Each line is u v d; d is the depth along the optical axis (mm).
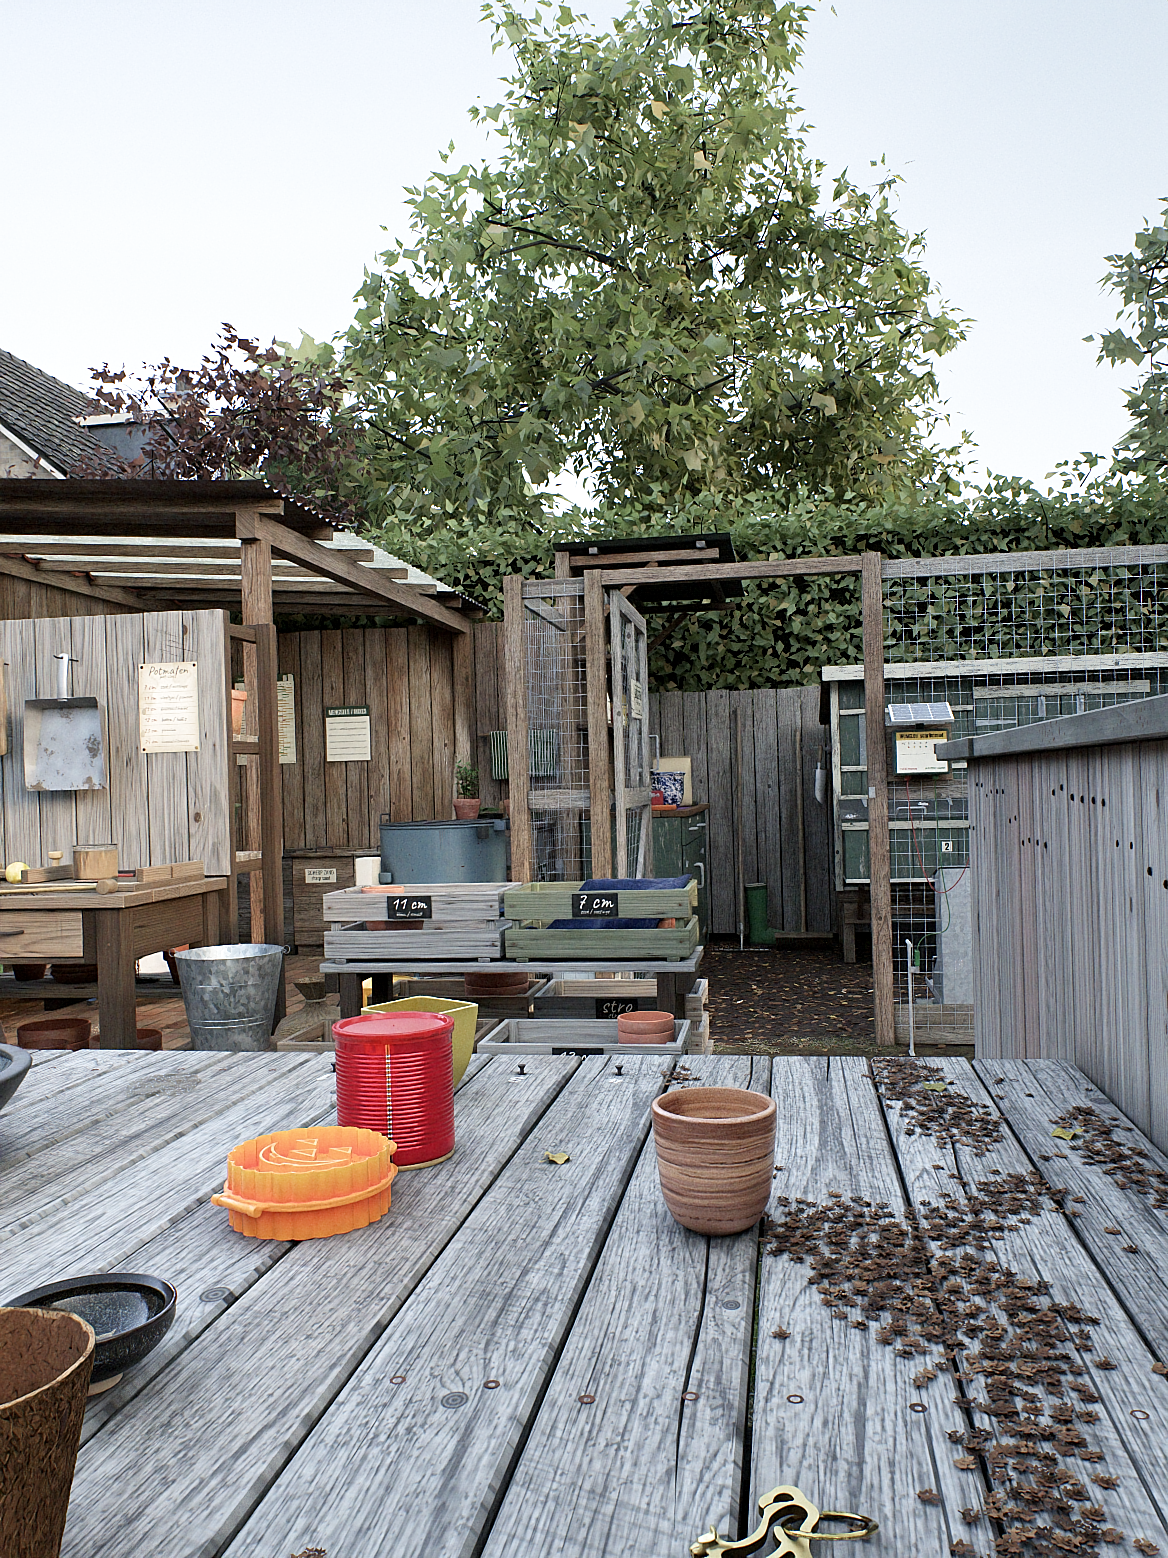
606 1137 1066
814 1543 492
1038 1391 607
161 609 8020
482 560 8346
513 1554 491
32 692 3336
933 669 6417
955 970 4590
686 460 12164
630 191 13235
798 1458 554
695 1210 816
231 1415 606
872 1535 497
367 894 2949
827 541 7823
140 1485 547
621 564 5926
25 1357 502
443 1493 535
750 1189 815
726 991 5886
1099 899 1195
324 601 7506
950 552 7612
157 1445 580
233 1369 655
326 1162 872
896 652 7685
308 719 8104
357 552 5815
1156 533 7495
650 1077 1278
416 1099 991
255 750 3542
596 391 12024
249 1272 788
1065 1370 625
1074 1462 544
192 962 2758
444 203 12500
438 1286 757
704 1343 671
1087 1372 625
